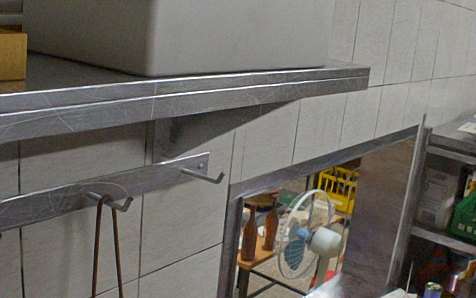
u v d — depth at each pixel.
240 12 0.456
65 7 0.437
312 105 1.122
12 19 0.499
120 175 0.735
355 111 1.297
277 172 1.070
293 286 3.914
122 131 0.725
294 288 3.527
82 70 0.400
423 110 1.718
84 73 0.388
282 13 0.505
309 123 1.130
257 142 0.993
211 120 0.727
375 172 1.791
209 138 0.734
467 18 1.907
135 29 0.389
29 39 0.476
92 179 0.697
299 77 0.548
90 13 0.418
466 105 2.176
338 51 1.155
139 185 0.769
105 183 0.716
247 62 0.481
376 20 1.272
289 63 0.536
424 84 1.666
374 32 1.279
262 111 0.675
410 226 1.813
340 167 5.657
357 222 1.858
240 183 0.977
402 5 1.380
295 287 3.905
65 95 0.331
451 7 1.722
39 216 0.641
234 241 1.010
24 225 0.626
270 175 1.052
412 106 1.622
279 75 0.518
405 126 1.613
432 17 1.590
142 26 0.385
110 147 0.715
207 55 0.437
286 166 1.096
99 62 0.419
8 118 0.302
